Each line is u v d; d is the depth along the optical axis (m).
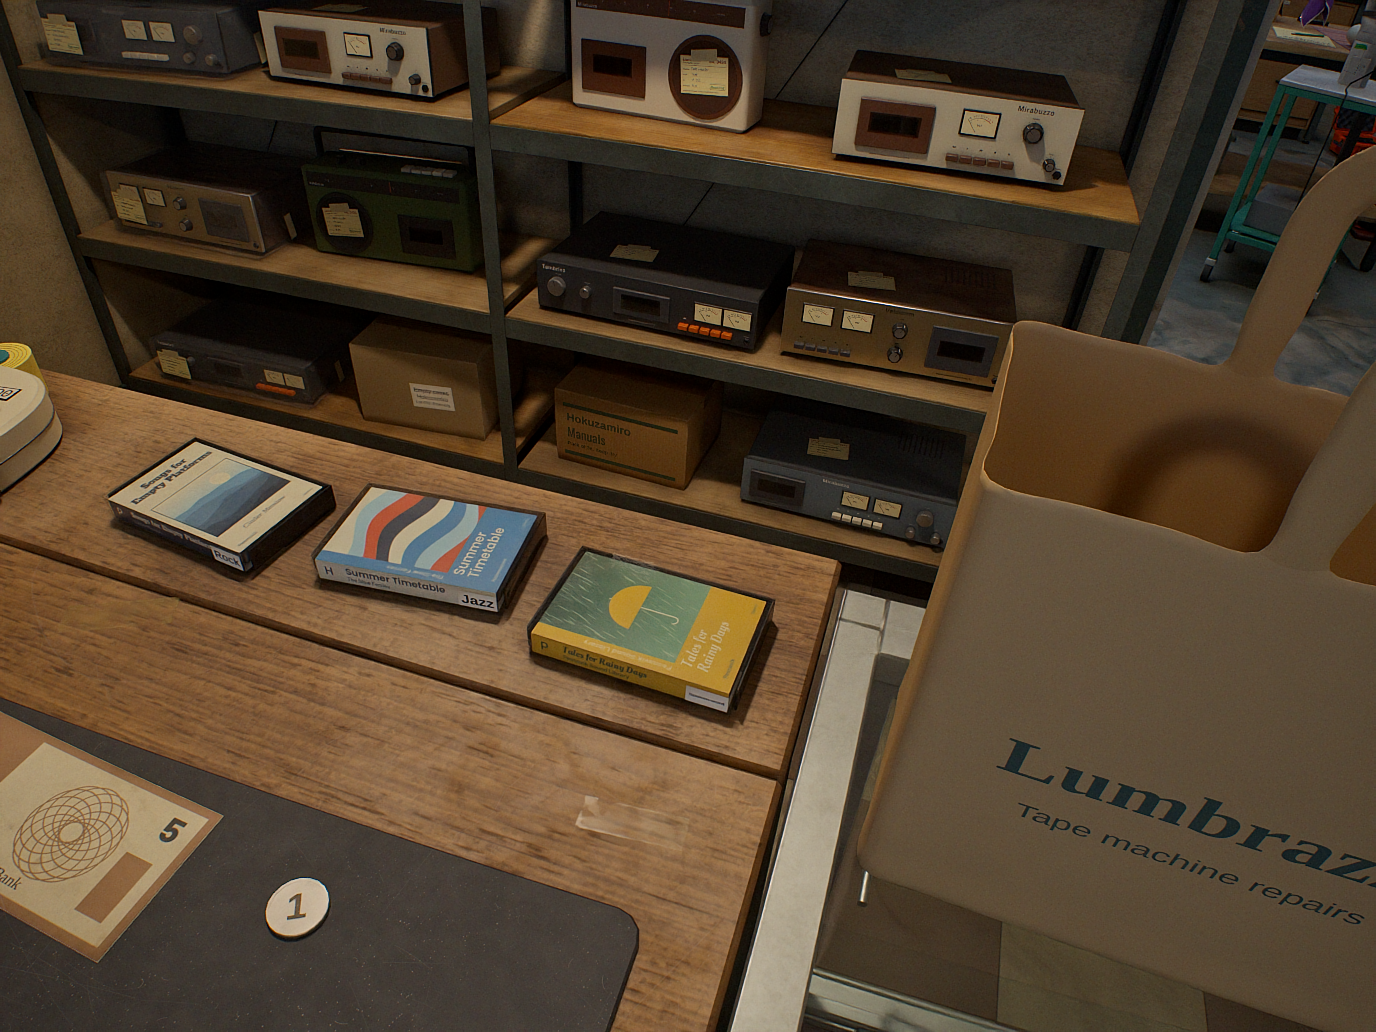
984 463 0.247
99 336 2.055
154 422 0.580
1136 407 0.313
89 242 1.896
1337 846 0.260
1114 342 0.302
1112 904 0.313
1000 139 1.306
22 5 1.677
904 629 0.479
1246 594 0.223
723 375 1.619
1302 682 0.232
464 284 1.785
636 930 0.333
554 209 1.954
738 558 0.506
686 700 0.424
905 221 1.741
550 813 0.372
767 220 1.825
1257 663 0.233
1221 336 2.942
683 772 0.392
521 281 1.808
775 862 0.369
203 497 0.498
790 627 0.465
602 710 0.417
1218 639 0.234
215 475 0.514
